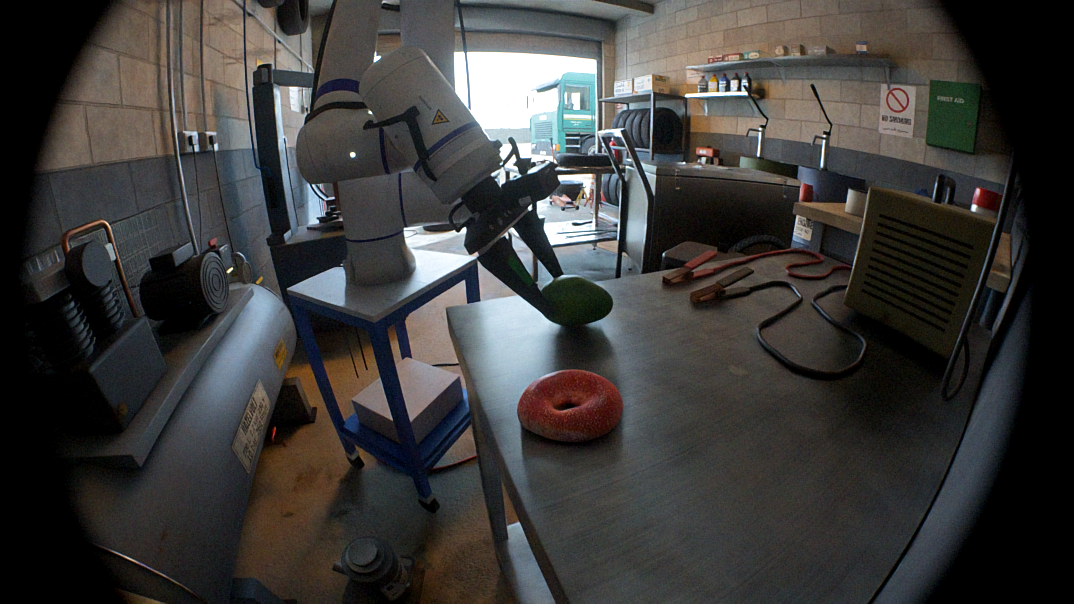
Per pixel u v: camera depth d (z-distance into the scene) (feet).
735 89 9.649
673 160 14.158
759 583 0.515
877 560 0.453
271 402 3.202
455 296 8.299
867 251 1.374
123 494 1.088
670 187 5.377
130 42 2.051
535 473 0.876
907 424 0.790
